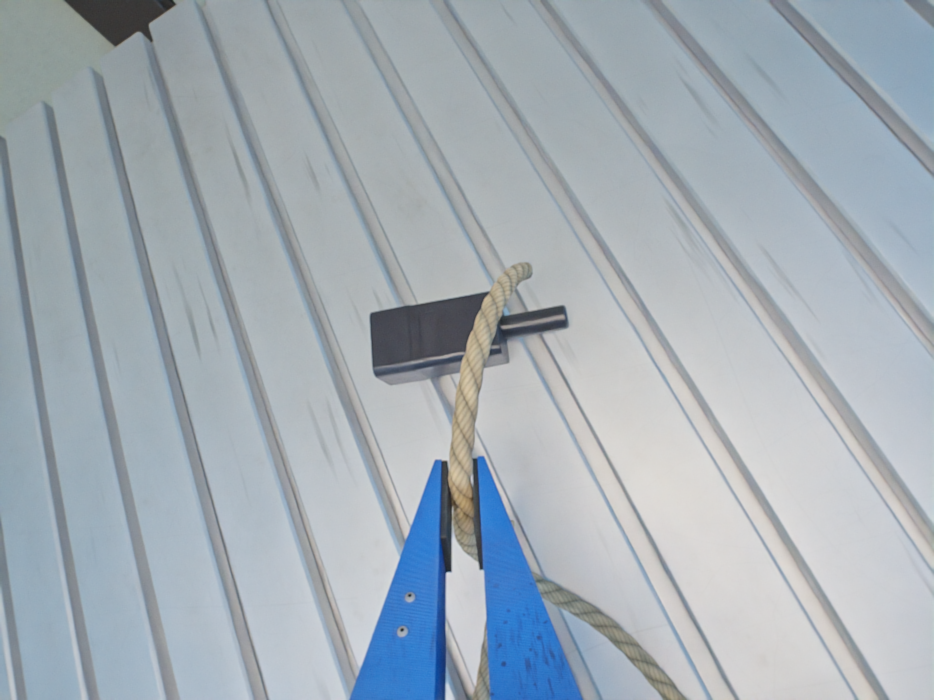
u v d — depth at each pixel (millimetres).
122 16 550
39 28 534
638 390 252
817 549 218
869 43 263
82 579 307
